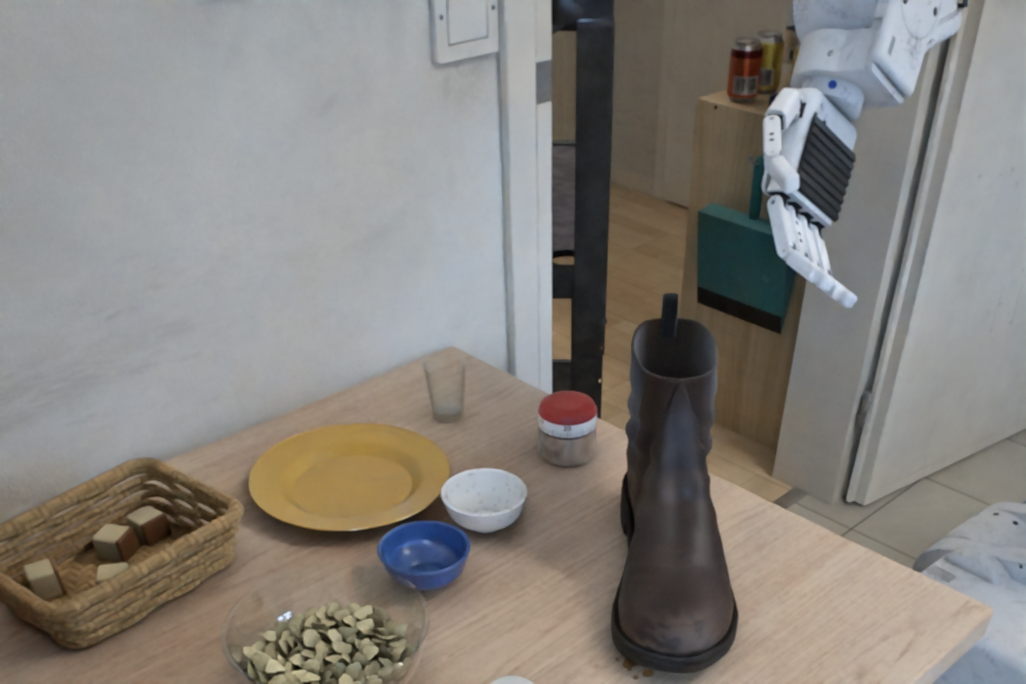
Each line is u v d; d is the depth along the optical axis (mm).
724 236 2296
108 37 883
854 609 927
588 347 1759
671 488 895
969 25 1736
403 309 1252
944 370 2253
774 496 2413
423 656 876
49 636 891
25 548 924
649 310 3156
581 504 1049
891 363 2150
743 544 999
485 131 1213
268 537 1001
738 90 2198
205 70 955
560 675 860
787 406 2342
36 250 927
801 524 1024
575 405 1073
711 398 891
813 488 2401
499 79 1191
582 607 927
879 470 2321
